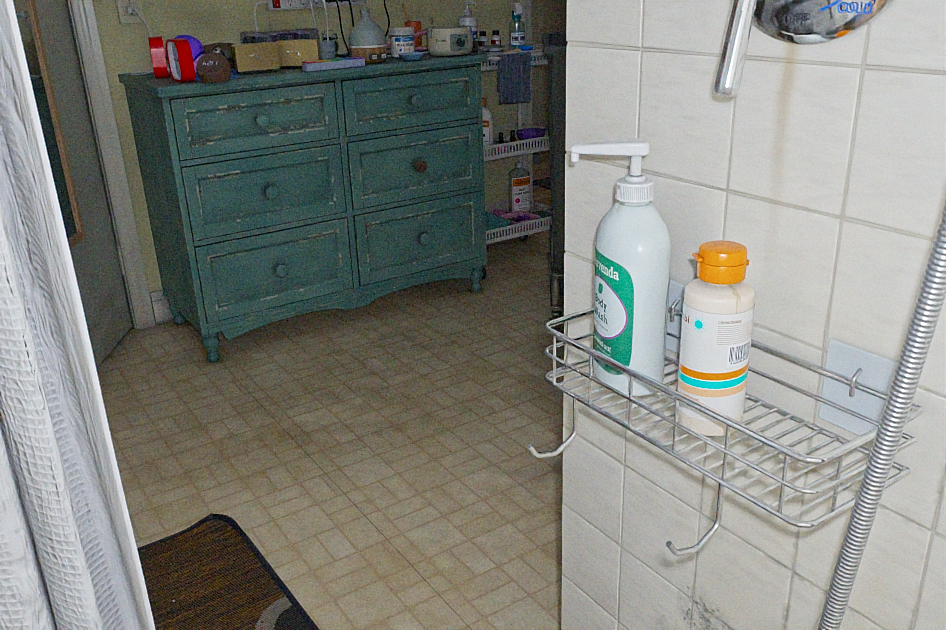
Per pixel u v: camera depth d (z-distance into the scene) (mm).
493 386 2366
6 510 596
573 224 892
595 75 810
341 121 2551
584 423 962
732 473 624
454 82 2730
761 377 727
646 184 690
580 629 1078
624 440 909
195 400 2351
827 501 700
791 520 570
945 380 589
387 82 2592
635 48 760
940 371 590
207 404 2327
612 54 784
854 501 587
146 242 2780
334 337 2721
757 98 663
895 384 495
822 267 650
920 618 652
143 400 2362
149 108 2385
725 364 644
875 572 677
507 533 1753
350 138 2584
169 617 1542
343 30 2930
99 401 599
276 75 2385
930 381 598
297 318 2882
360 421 2209
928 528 629
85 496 780
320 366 2525
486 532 1758
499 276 3199
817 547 721
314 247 2629
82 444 752
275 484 1951
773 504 587
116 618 844
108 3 2507
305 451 2080
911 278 592
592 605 1041
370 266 2767
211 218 2426
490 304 2938
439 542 1733
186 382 2457
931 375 597
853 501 587
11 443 622
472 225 2934
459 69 2717
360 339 2699
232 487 1946
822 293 656
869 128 591
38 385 581
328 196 2607
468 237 2948
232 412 2279
